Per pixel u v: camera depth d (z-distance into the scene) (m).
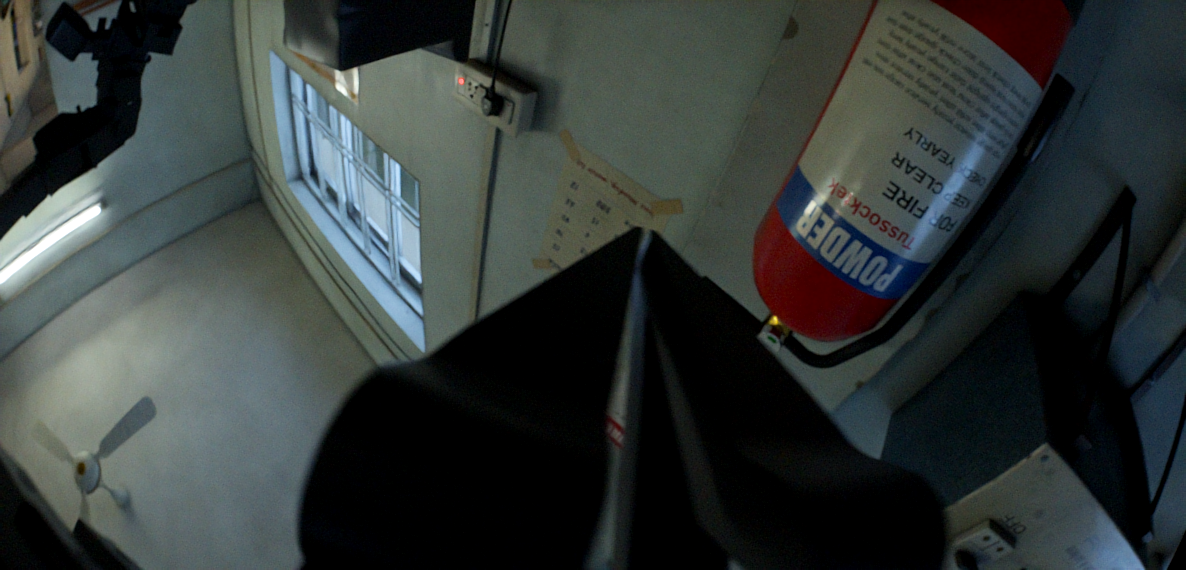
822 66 0.375
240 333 2.120
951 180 0.220
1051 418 0.216
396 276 1.775
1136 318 0.236
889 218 0.254
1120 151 0.214
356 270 1.832
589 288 0.063
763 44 0.471
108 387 1.499
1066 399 0.227
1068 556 0.179
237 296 2.279
